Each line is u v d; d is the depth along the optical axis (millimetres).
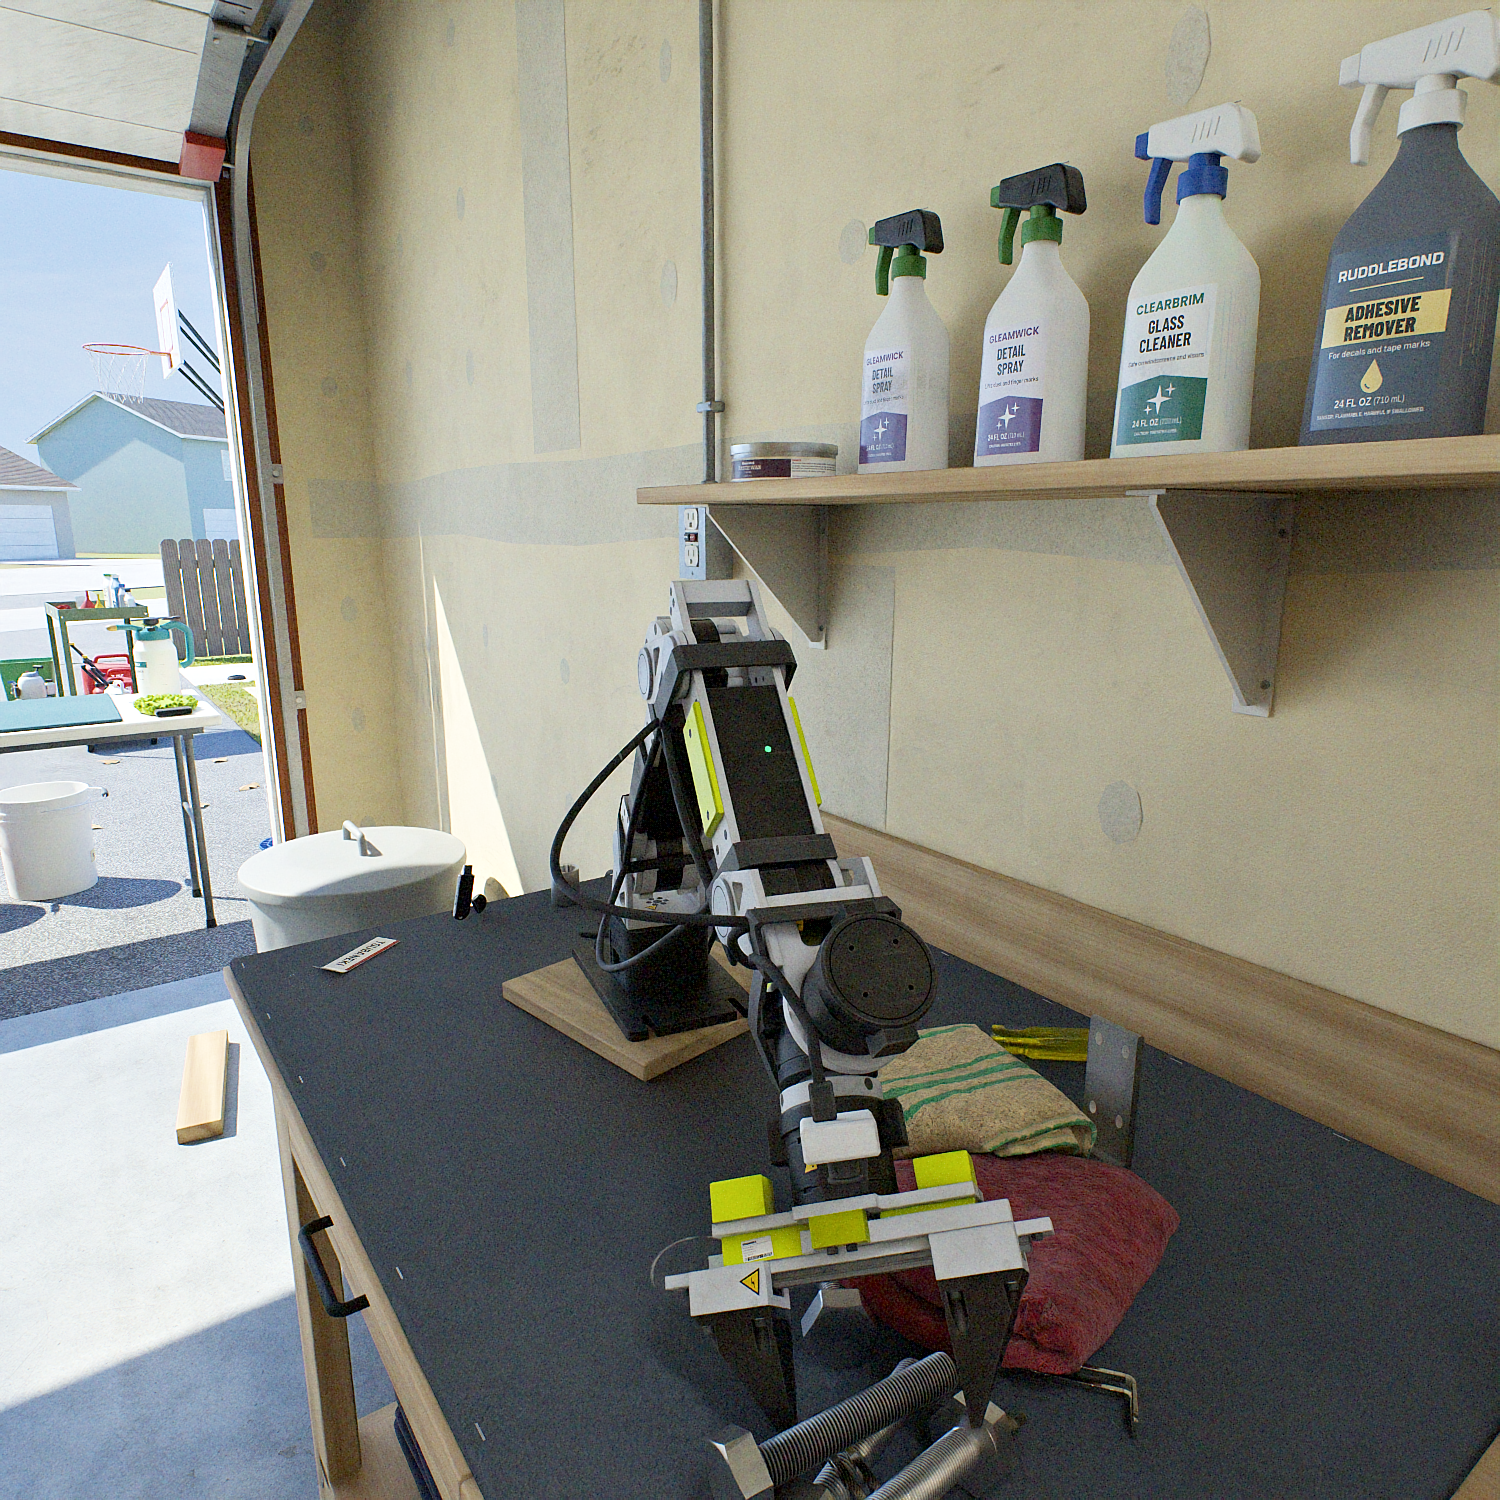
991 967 1085
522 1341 581
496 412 2025
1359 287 648
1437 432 625
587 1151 758
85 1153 2136
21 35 1859
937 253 976
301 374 2598
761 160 1252
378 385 2629
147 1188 2023
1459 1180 732
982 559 1046
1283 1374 559
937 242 968
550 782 2045
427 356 2304
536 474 1907
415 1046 911
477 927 1181
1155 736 909
